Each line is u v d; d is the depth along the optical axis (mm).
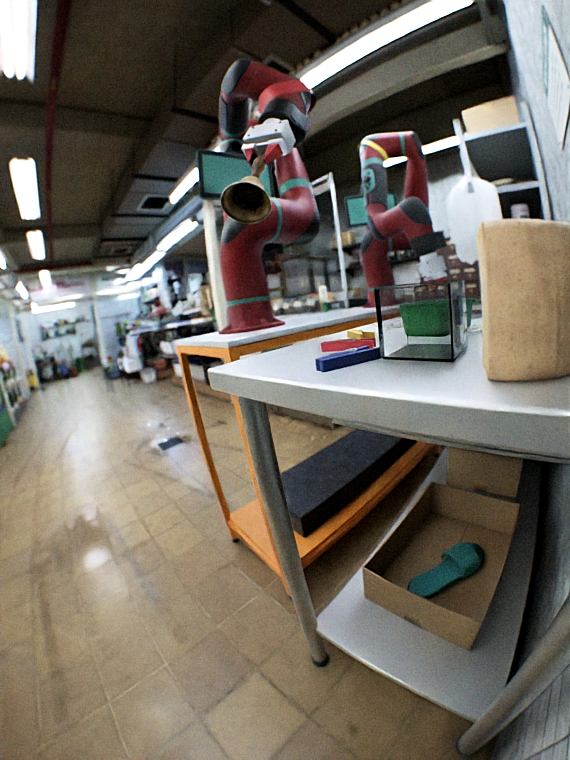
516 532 639
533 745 150
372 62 1119
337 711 394
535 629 401
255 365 353
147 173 2436
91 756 226
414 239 769
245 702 419
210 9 1183
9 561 732
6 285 3453
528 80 639
